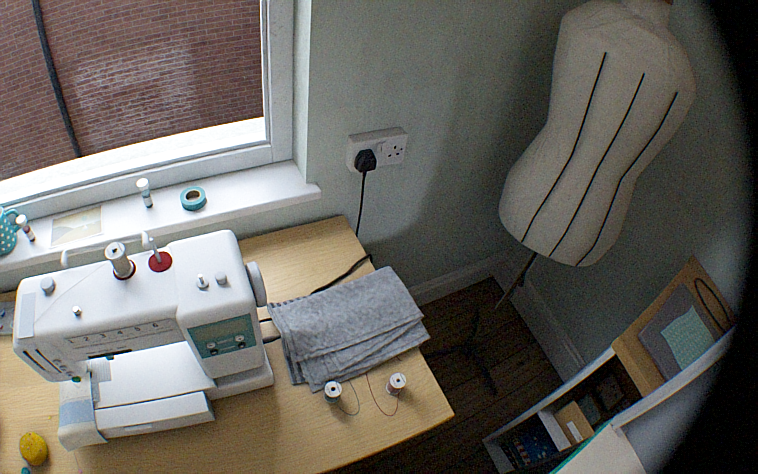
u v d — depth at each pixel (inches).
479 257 64.30
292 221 40.59
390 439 24.58
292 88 34.80
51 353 17.28
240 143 37.61
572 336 52.20
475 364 57.59
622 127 23.41
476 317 62.35
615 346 23.29
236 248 22.69
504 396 52.99
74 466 20.24
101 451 21.75
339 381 27.92
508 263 66.02
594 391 34.37
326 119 33.50
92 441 20.84
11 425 21.07
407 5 28.42
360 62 30.76
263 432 24.79
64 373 18.95
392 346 29.70
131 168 34.53
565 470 16.51
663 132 21.62
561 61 25.50
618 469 15.44
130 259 21.33
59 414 21.18
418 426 25.27
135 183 35.08
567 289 52.89
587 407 32.43
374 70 31.75
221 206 35.12
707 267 27.46
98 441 21.03
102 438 20.98
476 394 53.62
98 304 18.90
